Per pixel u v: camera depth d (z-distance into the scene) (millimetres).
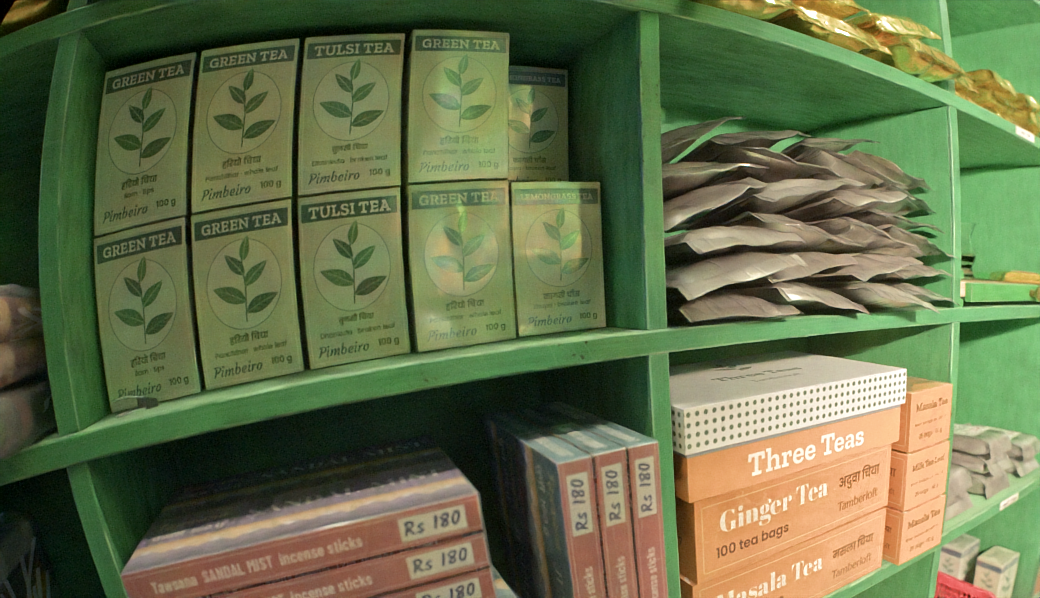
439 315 411
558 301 475
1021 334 1063
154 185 258
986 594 1089
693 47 483
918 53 536
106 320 257
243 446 492
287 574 291
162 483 376
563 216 460
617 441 427
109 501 255
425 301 402
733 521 555
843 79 576
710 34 451
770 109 715
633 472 418
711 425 507
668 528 514
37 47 126
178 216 279
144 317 276
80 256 221
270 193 317
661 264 455
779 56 509
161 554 252
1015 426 1114
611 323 510
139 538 298
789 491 594
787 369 658
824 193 590
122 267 257
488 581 374
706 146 546
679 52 495
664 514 509
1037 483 1005
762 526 580
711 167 494
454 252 407
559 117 499
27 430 190
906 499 710
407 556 337
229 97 275
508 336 448
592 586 416
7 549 240
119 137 227
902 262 609
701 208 477
